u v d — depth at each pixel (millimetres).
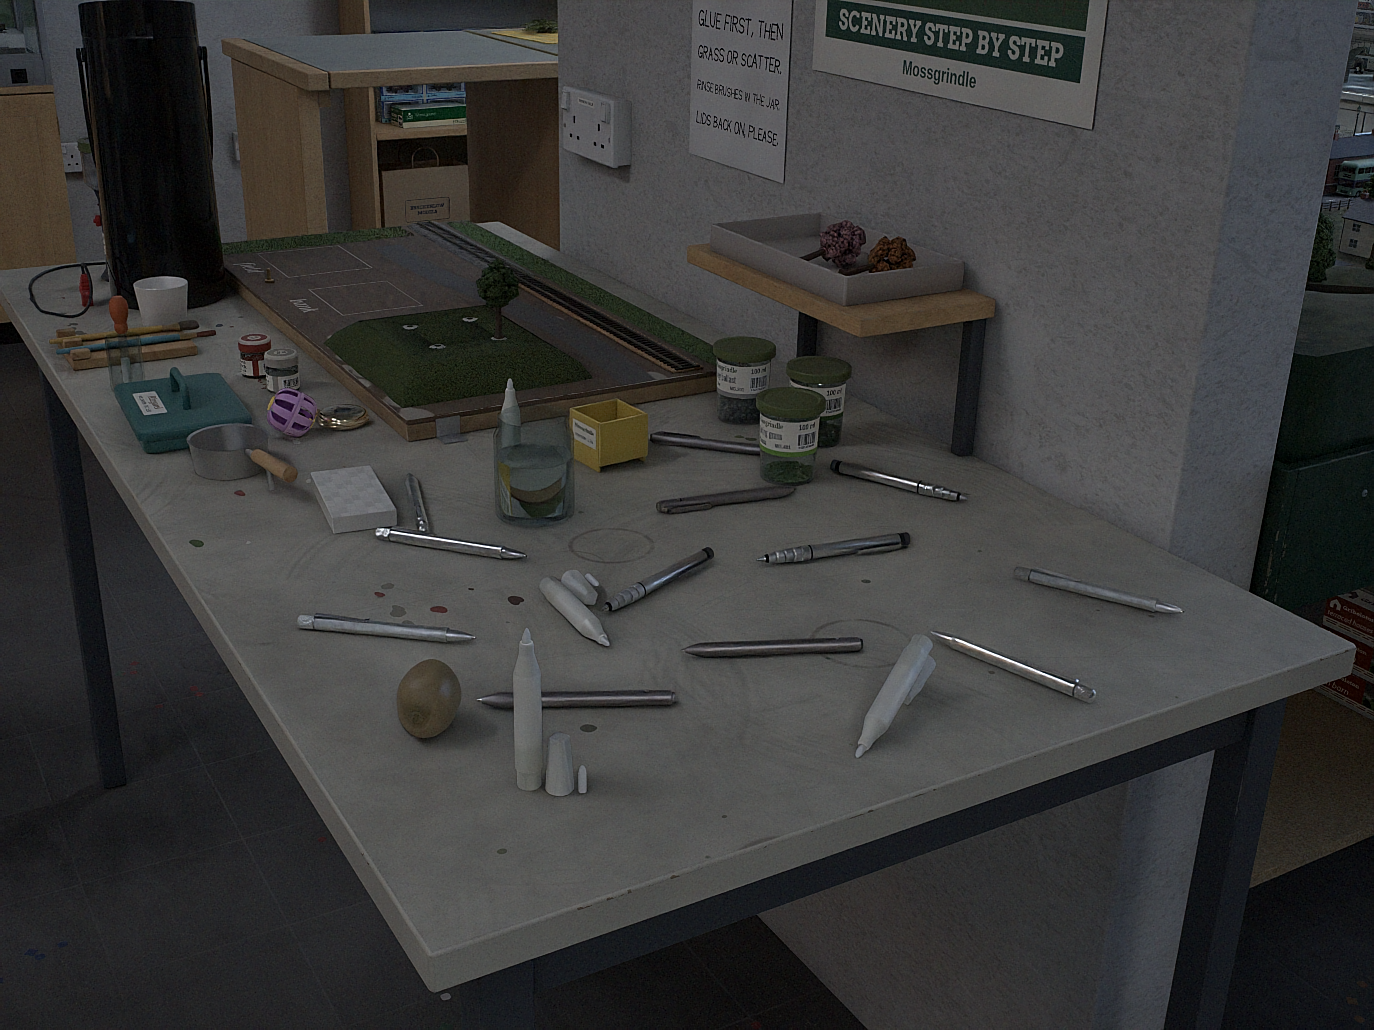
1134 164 1283
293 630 1147
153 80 1815
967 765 997
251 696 1088
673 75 1901
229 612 1171
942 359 1548
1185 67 1219
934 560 1288
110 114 1827
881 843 1027
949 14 1443
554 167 3542
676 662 1115
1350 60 5652
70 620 2869
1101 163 1314
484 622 1166
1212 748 1185
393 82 3160
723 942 2063
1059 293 1387
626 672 1100
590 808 943
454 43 3592
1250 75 1176
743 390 1565
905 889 1781
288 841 2249
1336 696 2296
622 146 2021
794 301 1463
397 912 853
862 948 1888
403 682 998
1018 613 1201
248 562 1254
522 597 1207
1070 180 1349
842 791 966
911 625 1178
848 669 1112
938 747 1017
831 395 1503
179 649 2776
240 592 1203
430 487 1410
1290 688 1140
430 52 3423
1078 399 1390
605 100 2004
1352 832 1988
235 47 3482
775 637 1155
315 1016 1914
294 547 1282
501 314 1779
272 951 2025
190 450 1417
